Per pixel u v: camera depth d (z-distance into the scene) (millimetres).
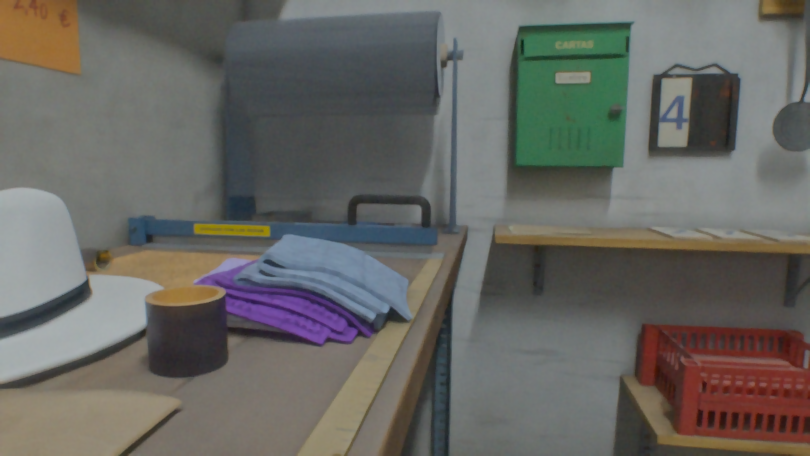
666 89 1092
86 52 774
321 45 986
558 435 1250
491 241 1220
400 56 968
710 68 1081
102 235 821
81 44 764
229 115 1117
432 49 957
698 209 1122
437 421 1249
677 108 1093
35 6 680
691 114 1085
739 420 904
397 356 371
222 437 258
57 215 429
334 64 990
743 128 1083
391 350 377
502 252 1219
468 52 1174
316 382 325
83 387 314
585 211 1170
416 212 1247
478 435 1290
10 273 369
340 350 382
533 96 1076
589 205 1166
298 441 255
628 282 1171
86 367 345
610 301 1185
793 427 942
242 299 414
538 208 1189
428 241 777
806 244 929
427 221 772
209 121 1127
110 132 831
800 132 1006
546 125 1078
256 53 1011
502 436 1278
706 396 908
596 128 1060
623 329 1187
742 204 1103
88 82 780
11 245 374
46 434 239
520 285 1220
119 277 571
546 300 1213
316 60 1000
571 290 1199
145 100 914
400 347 387
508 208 1203
